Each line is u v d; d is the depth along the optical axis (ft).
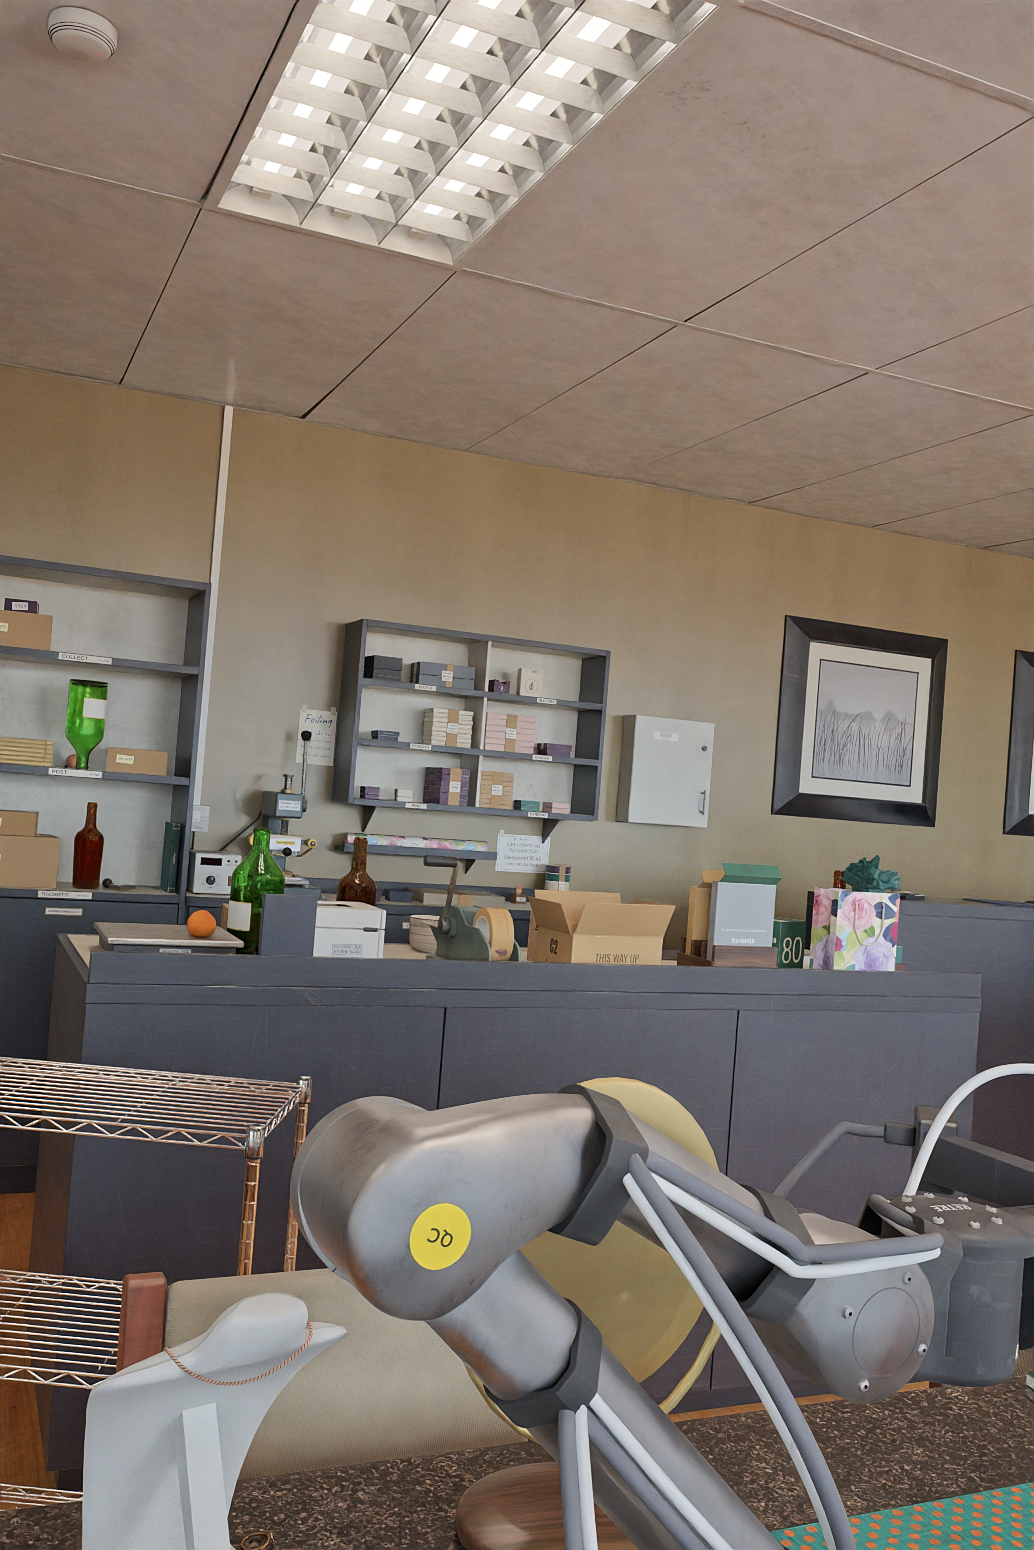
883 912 9.755
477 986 8.326
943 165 7.962
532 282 10.265
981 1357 1.958
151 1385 2.496
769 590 17.123
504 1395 1.674
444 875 15.388
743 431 13.784
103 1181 7.437
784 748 17.169
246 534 14.437
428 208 9.548
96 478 13.811
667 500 16.512
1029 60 6.824
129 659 12.918
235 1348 2.491
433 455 15.283
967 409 12.508
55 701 13.598
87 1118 7.399
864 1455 3.600
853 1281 1.835
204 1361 2.496
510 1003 8.406
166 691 14.039
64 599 13.623
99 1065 7.422
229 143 8.557
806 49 6.881
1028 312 10.085
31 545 13.565
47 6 7.019
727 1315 1.548
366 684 14.473
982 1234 1.973
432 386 13.072
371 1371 3.882
